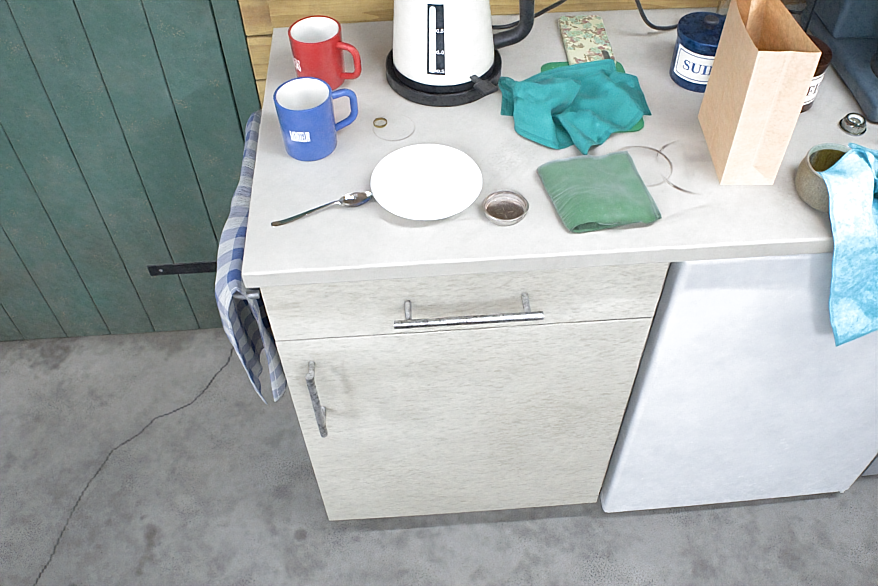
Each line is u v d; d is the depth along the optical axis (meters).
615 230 1.040
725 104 1.055
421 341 1.179
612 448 1.469
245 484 1.801
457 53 1.161
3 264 1.842
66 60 1.441
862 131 1.153
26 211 1.720
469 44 1.159
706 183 1.094
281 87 1.106
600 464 1.514
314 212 1.075
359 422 1.343
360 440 1.389
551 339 1.195
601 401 1.339
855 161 1.033
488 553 1.686
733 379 1.312
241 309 1.322
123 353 2.044
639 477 1.567
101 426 1.905
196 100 1.531
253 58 1.468
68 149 1.599
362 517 1.630
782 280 1.120
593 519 1.728
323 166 1.134
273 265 1.016
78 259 1.846
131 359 2.031
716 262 1.083
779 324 1.201
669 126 1.174
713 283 1.115
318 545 1.706
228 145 1.621
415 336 1.169
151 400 1.951
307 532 1.725
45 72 1.456
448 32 1.135
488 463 1.482
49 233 1.776
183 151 1.625
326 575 1.663
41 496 1.788
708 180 1.098
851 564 1.638
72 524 1.743
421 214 1.044
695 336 1.211
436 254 1.021
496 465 1.490
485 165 1.127
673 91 1.228
